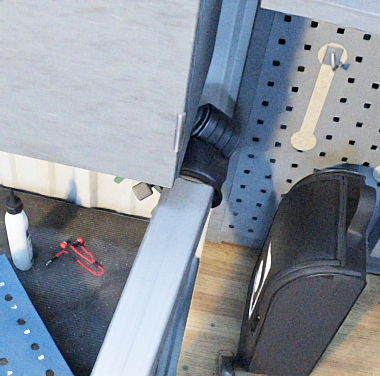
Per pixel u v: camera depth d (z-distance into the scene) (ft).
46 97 1.907
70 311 3.247
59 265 3.462
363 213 2.399
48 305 3.255
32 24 1.703
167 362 5.385
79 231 3.667
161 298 2.215
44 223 3.677
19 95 1.922
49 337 2.727
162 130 1.918
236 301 3.434
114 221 3.762
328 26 2.462
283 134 2.952
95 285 3.394
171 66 1.725
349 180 2.725
